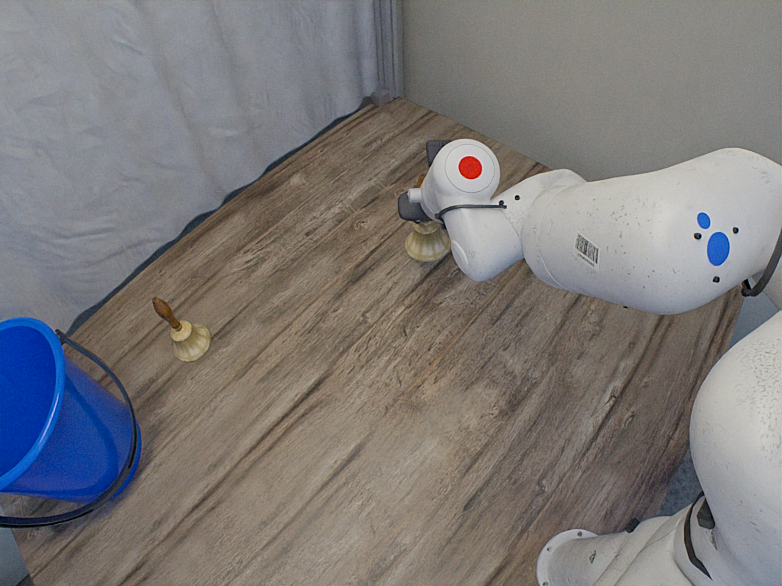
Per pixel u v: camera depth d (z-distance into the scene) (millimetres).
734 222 192
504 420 713
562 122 1056
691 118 792
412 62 1269
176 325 738
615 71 853
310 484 665
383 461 684
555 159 1156
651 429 686
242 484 665
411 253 772
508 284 858
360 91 1171
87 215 739
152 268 911
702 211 193
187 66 737
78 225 730
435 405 732
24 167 582
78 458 522
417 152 1079
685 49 701
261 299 857
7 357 565
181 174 882
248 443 703
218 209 1093
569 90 975
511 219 448
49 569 568
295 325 823
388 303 843
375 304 843
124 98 677
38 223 655
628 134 940
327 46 983
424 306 837
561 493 641
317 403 740
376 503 648
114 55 613
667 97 803
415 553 604
